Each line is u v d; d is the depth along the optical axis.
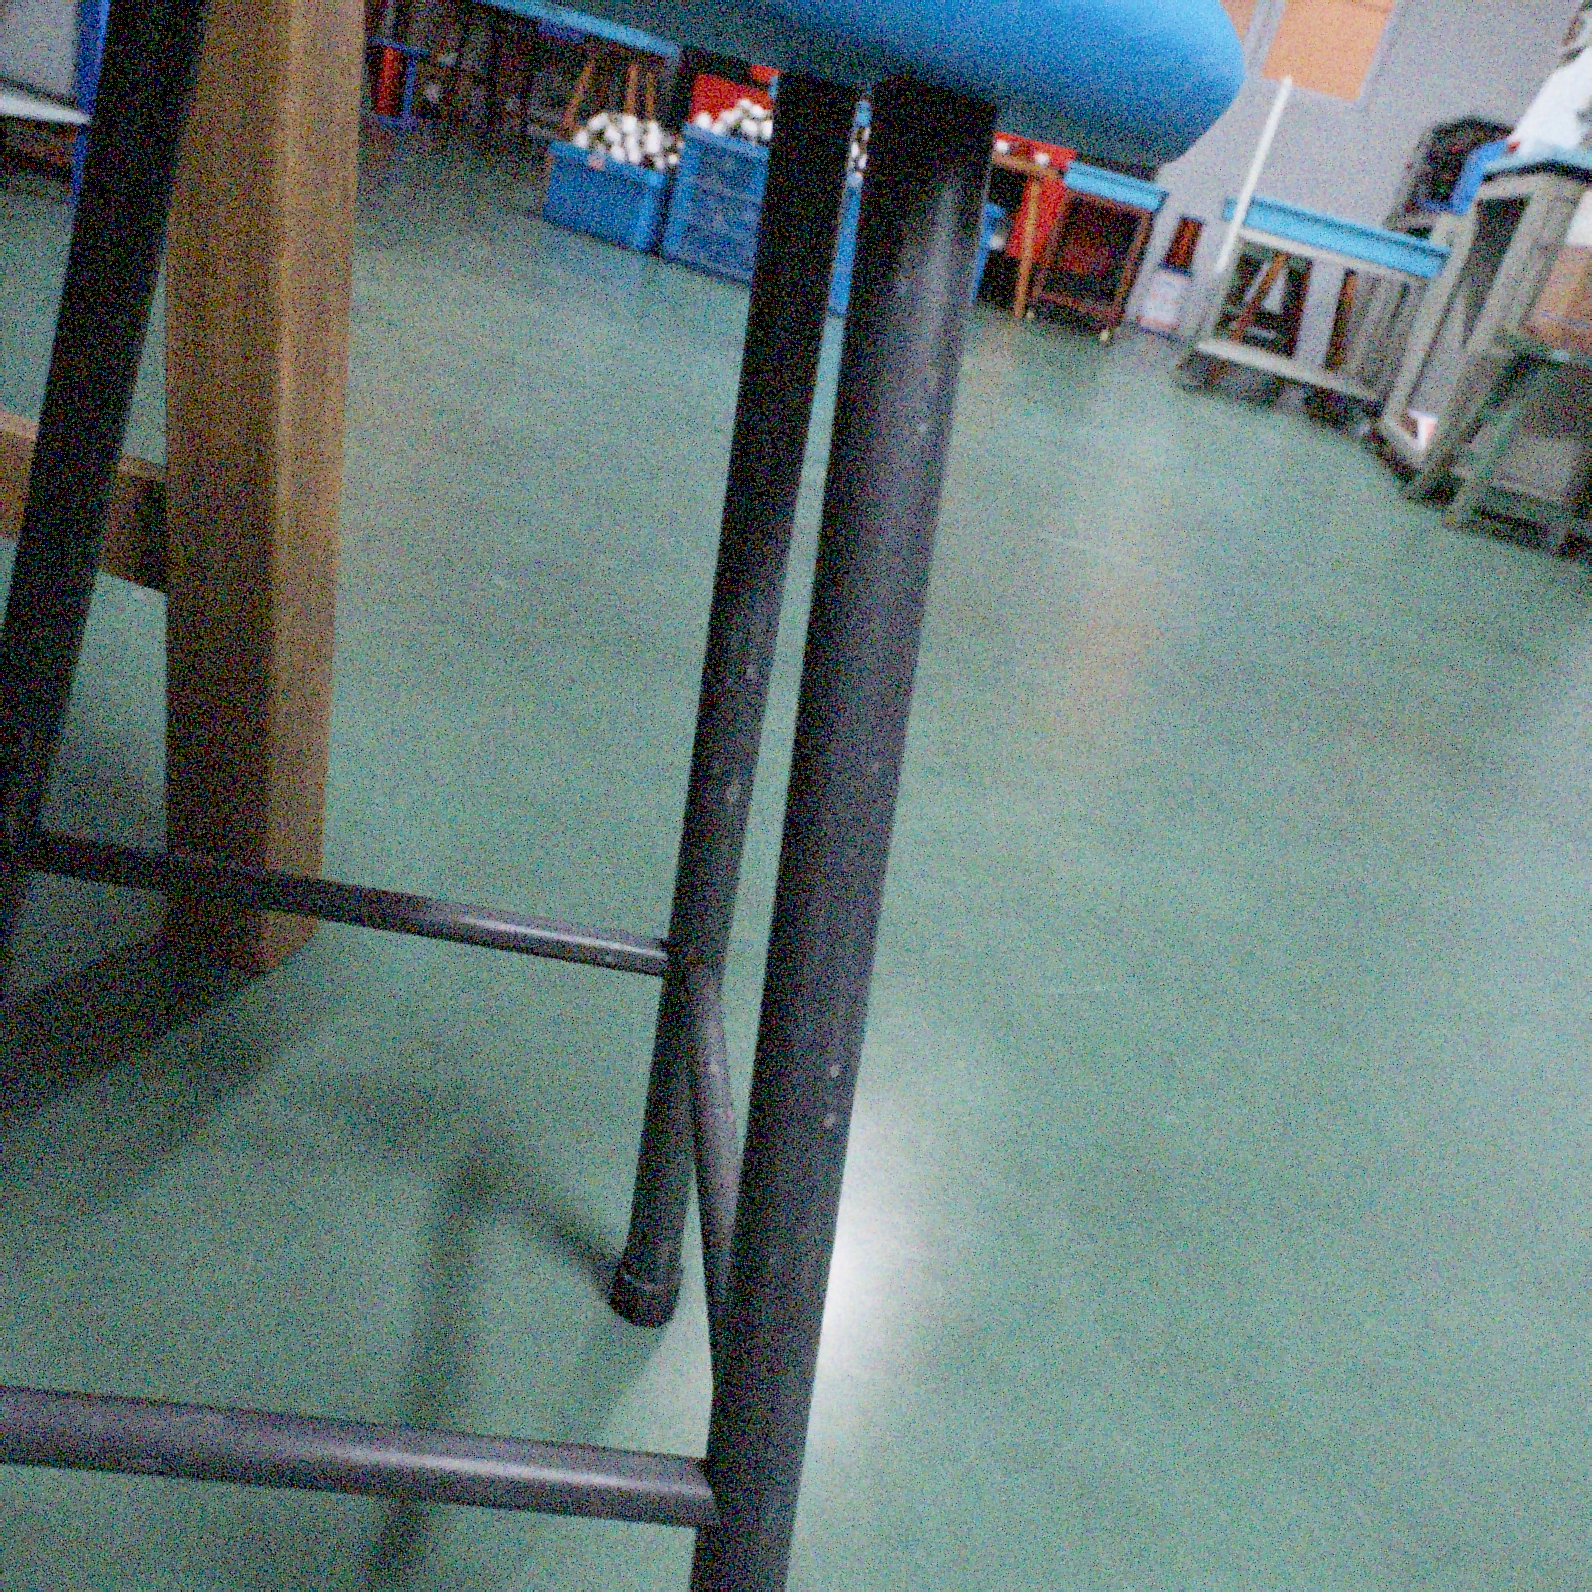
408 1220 0.652
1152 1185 0.823
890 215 0.264
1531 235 3.767
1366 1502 0.653
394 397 2.015
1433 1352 0.758
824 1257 0.325
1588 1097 1.062
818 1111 0.311
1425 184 6.988
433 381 2.167
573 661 1.311
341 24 0.625
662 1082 0.572
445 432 1.920
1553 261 3.777
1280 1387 0.704
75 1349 0.552
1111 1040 0.956
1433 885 1.369
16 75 2.667
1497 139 5.805
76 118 2.575
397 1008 0.787
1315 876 1.312
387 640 1.241
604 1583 0.522
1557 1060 1.103
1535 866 1.493
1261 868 1.296
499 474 1.807
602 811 1.060
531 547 1.579
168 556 0.699
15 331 1.797
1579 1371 0.776
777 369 0.434
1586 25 4.151
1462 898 1.358
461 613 1.345
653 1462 0.342
